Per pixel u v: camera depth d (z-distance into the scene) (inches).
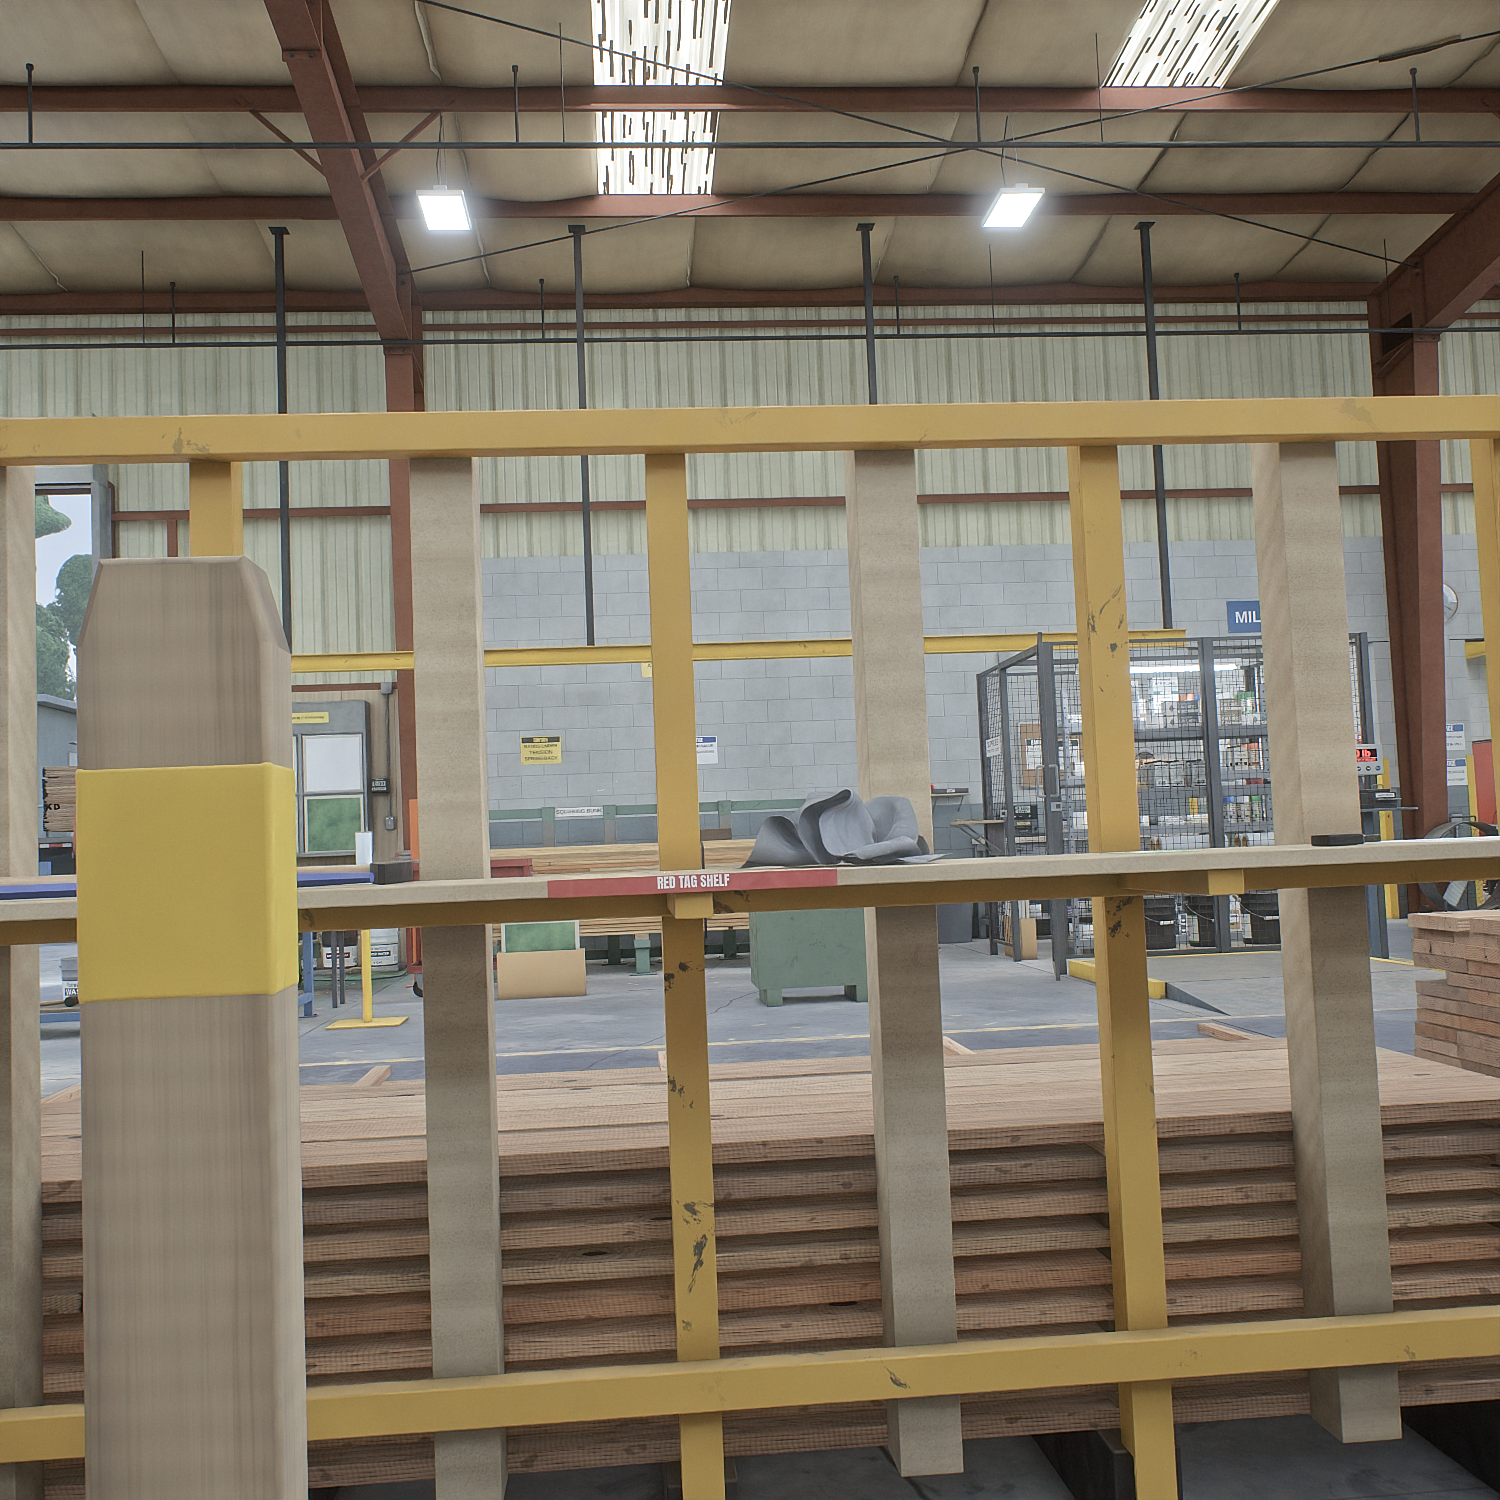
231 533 74.83
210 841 19.94
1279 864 63.87
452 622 75.42
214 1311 19.56
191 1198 19.63
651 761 536.64
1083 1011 309.49
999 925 465.30
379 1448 77.89
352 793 517.02
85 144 377.31
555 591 537.97
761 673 542.04
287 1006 20.59
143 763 19.96
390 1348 76.70
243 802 20.01
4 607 73.69
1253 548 560.38
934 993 76.14
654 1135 81.20
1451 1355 75.44
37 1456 69.68
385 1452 77.33
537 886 61.27
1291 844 79.73
